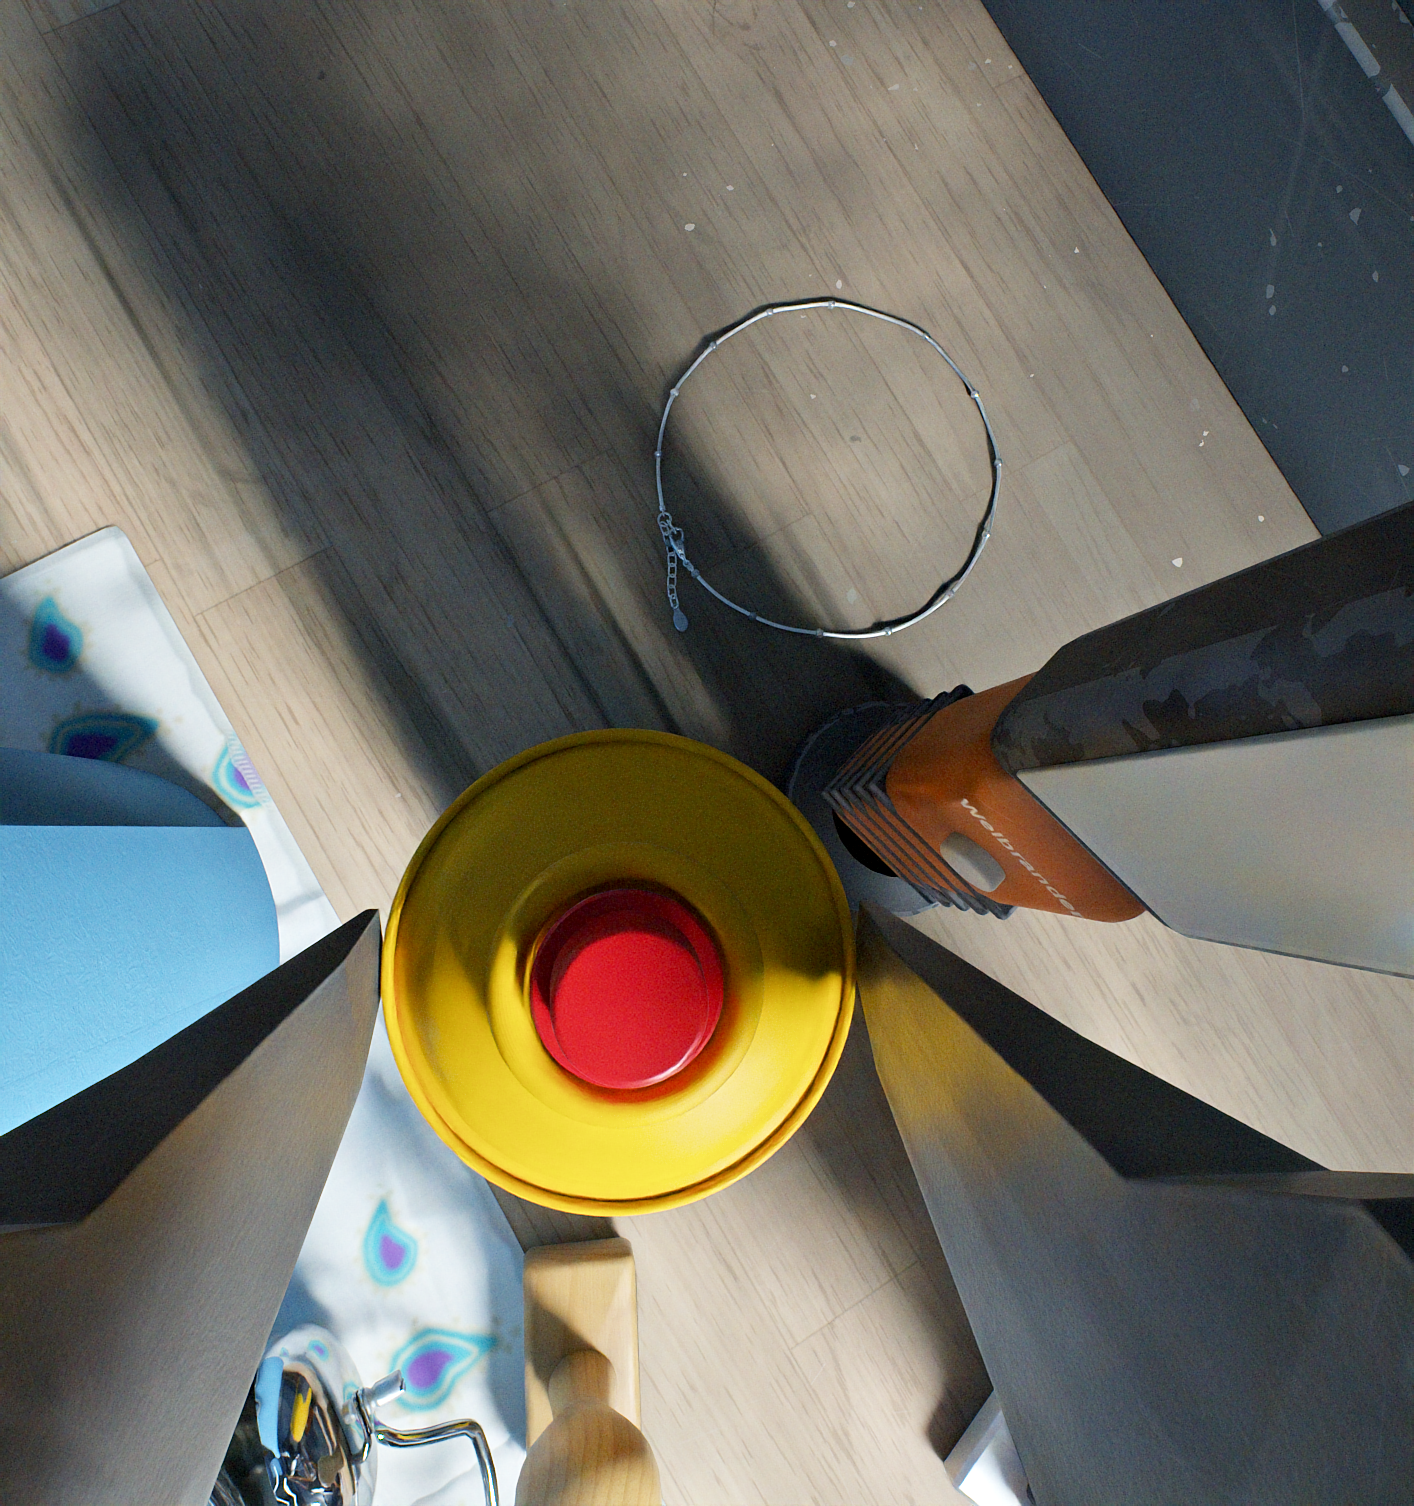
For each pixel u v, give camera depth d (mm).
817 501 296
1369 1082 291
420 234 293
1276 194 264
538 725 279
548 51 305
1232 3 248
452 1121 118
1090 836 135
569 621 284
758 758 284
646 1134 111
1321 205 255
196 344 283
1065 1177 77
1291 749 84
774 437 297
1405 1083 292
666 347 297
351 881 269
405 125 297
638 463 291
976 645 295
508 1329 258
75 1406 65
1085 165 319
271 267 288
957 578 297
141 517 275
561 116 303
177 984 199
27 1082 148
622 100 305
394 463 284
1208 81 265
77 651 268
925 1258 272
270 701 273
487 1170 117
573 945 97
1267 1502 58
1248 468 311
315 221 291
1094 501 304
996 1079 88
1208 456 310
